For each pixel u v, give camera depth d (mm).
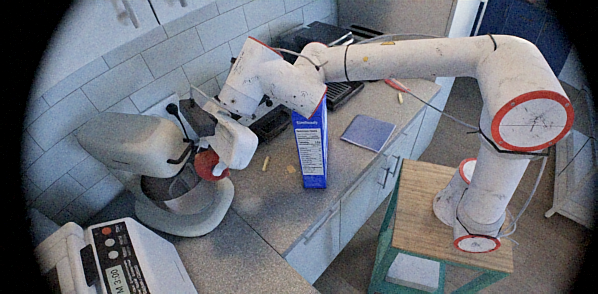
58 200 710
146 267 484
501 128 348
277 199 816
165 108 846
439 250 778
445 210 811
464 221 602
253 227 761
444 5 898
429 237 808
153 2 413
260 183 862
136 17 374
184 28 769
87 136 565
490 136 394
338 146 939
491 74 372
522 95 300
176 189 789
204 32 826
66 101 613
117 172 670
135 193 763
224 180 841
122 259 476
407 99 1078
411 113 1020
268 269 679
